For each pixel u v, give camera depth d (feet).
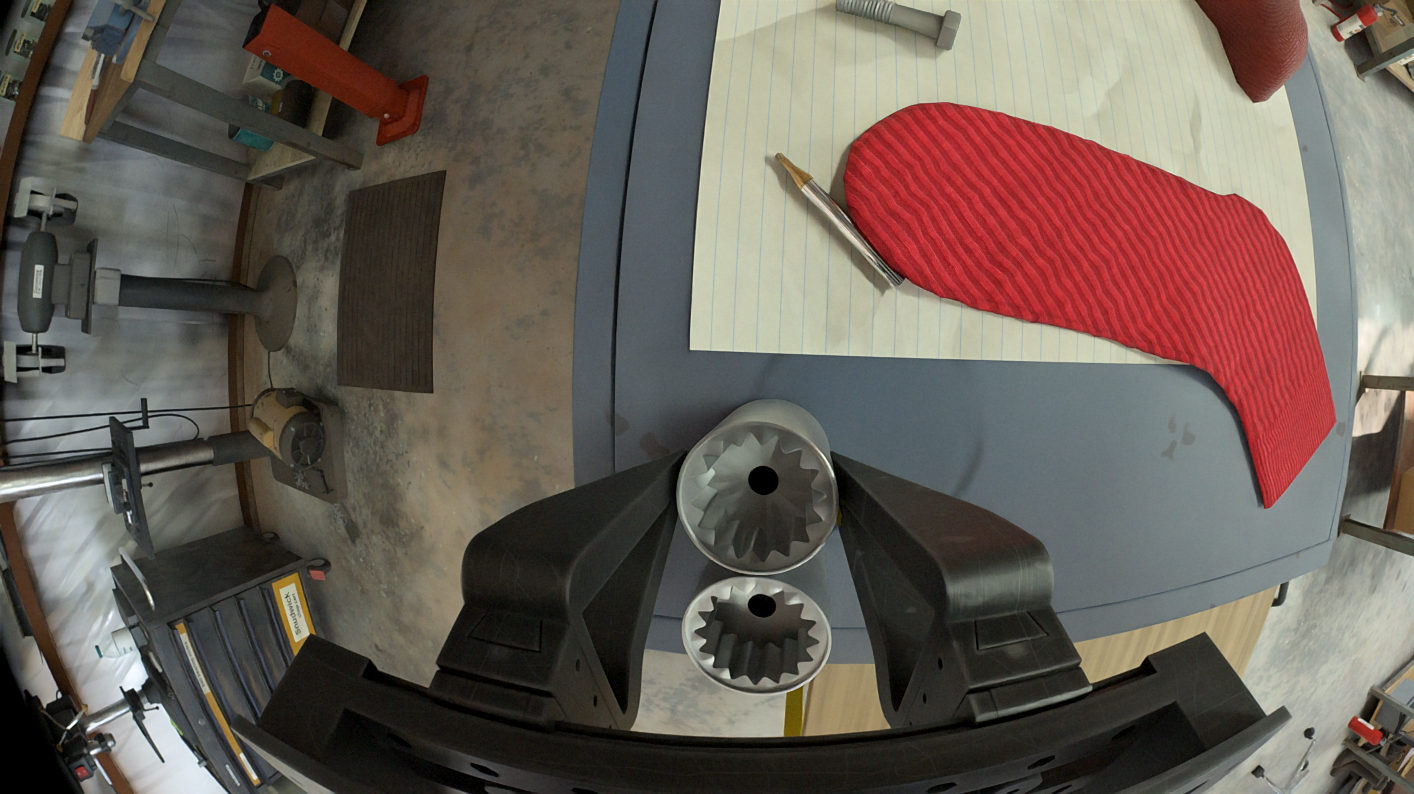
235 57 2.508
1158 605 0.540
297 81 2.595
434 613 3.406
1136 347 0.533
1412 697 2.586
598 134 0.551
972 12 0.546
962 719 0.175
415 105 3.432
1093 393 0.543
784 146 0.540
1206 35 0.553
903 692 0.284
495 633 0.178
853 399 0.540
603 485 0.320
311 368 3.426
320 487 3.244
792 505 0.440
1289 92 0.558
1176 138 0.547
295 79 2.575
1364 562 3.533
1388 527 2.881
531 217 3.482
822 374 0.540
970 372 0.542
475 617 0.183
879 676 0.306
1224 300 0.527
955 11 0.546
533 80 3.501
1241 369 0.529
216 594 1.701
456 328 3.459
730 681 0.378
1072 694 0.172
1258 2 0.461
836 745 0.165
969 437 0.540
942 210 0.526
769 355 0.539
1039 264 0.527
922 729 0.172
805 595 0.377
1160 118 0.548
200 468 2.605
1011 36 0.546
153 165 1.699
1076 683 0.177
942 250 0.522
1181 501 0.542
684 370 0.538
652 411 0.537
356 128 3.472
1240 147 0.549
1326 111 0.559
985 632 0.209
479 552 0.198
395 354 3.420
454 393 3.450
